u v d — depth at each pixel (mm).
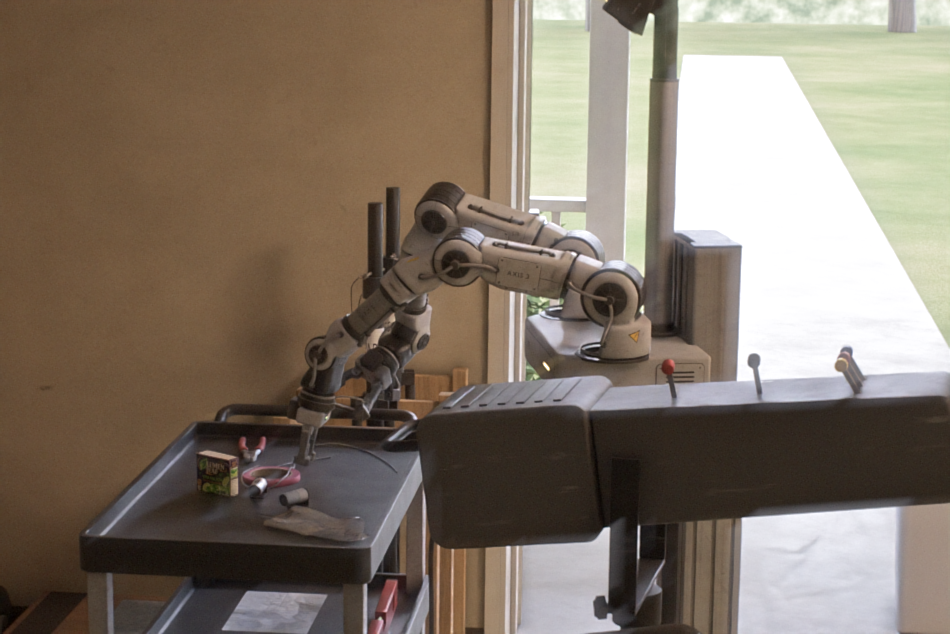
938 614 5629
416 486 3975
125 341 5325
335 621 4071
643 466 2865
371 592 4248
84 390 5363
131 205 5252
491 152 5111
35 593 5489
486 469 2906
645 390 2972
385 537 3583
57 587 5479
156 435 5365
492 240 3570
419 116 5126
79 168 5248
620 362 3496
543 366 3675
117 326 5319
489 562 5319
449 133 5126
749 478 2829
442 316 5219
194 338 5302
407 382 5063
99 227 5273
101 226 5272
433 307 5217
